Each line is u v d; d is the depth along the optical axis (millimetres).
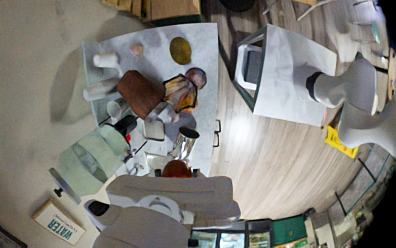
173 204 131
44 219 175
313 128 1069
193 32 396
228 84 1278
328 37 641
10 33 114
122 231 65
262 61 463
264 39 430
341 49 579
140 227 72
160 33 427
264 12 849
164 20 879
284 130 1229
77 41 411
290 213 1673
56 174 209
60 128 377
